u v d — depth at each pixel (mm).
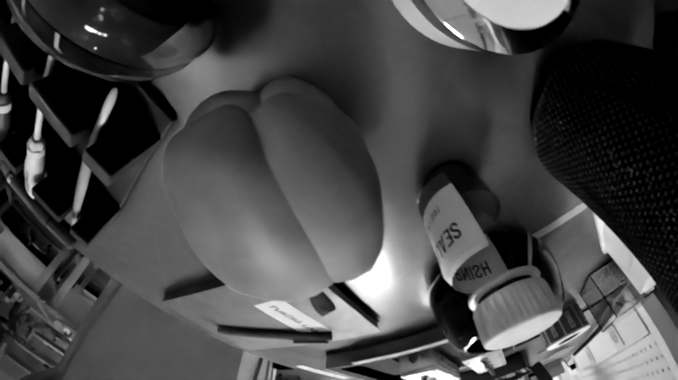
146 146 98
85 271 1971
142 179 131
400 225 150
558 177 96
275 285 68
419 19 71
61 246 1716
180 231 158
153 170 127
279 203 55
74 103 67
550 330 266
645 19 57
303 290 72
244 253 57
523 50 60
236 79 99
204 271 187
